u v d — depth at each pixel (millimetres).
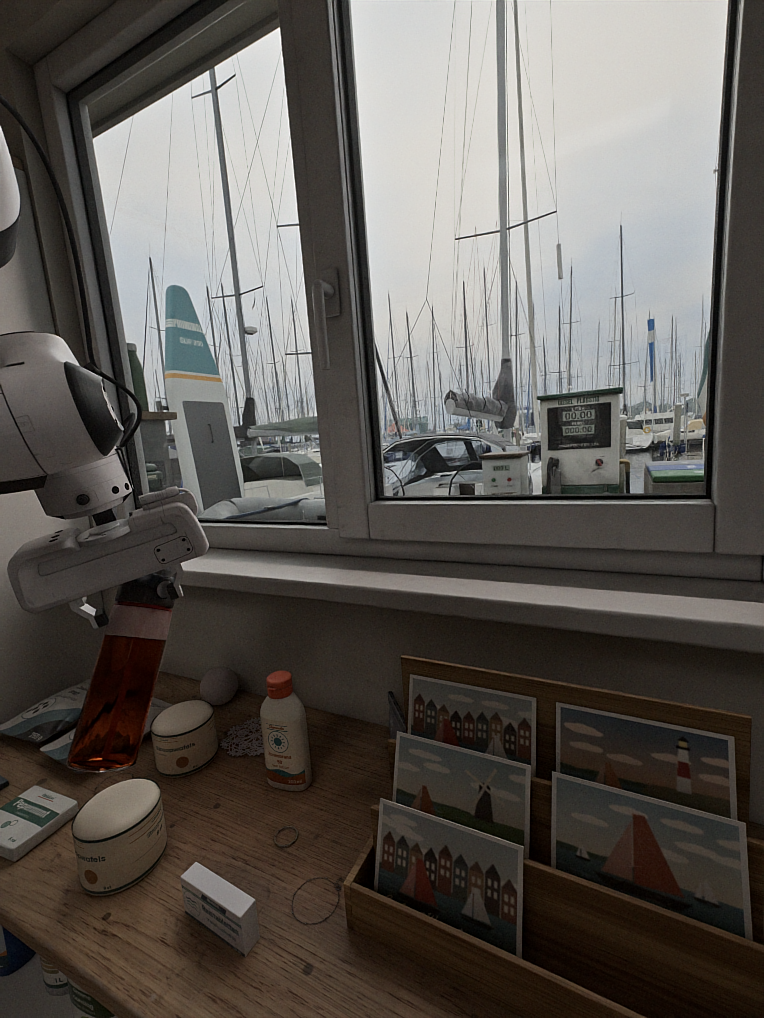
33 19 901
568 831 444
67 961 473
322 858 556
